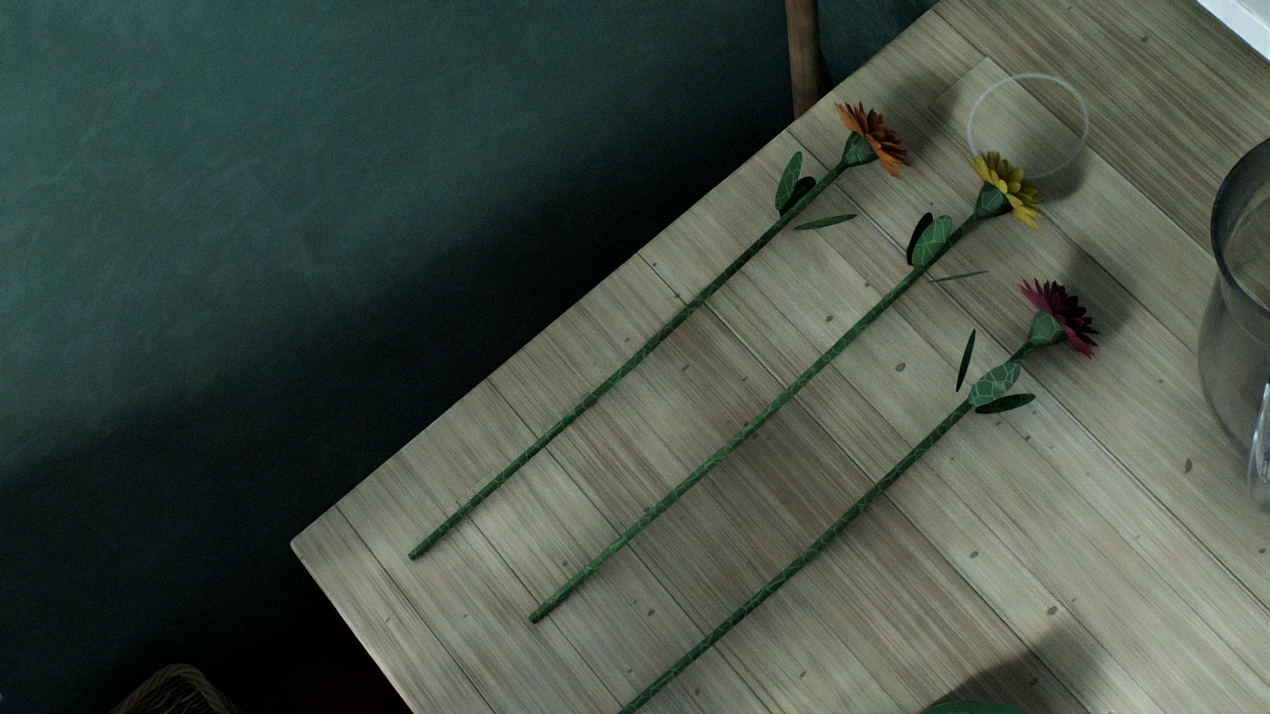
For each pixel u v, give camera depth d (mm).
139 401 1779
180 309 1730
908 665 1068
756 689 1085
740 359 1161
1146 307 1108
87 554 1882
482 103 1786
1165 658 1033
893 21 1774
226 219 1688
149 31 1497
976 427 1108
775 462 1131
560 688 1115
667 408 1162
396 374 1986
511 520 1160
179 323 1741
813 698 1074
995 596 1070
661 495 1142
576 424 1172
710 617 1106
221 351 1801
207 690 1962
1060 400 1101
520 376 1195
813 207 1187
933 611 1075
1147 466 1074
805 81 1567
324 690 2151
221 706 1954
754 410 1147
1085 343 1066
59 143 1518
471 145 1817
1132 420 1086
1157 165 1140
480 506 1168
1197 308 1100
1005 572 1074
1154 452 1076
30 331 1636
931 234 1108
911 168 1179
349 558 1179
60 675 1987
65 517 1825
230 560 2030
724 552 1119
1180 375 1090
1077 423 1093
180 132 1588
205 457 1891
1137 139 1149
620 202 2017
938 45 1207
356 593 1169
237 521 1992
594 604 1127
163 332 1736
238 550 2027
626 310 1194
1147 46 1170
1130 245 1125
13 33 1421
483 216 1898
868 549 1098
